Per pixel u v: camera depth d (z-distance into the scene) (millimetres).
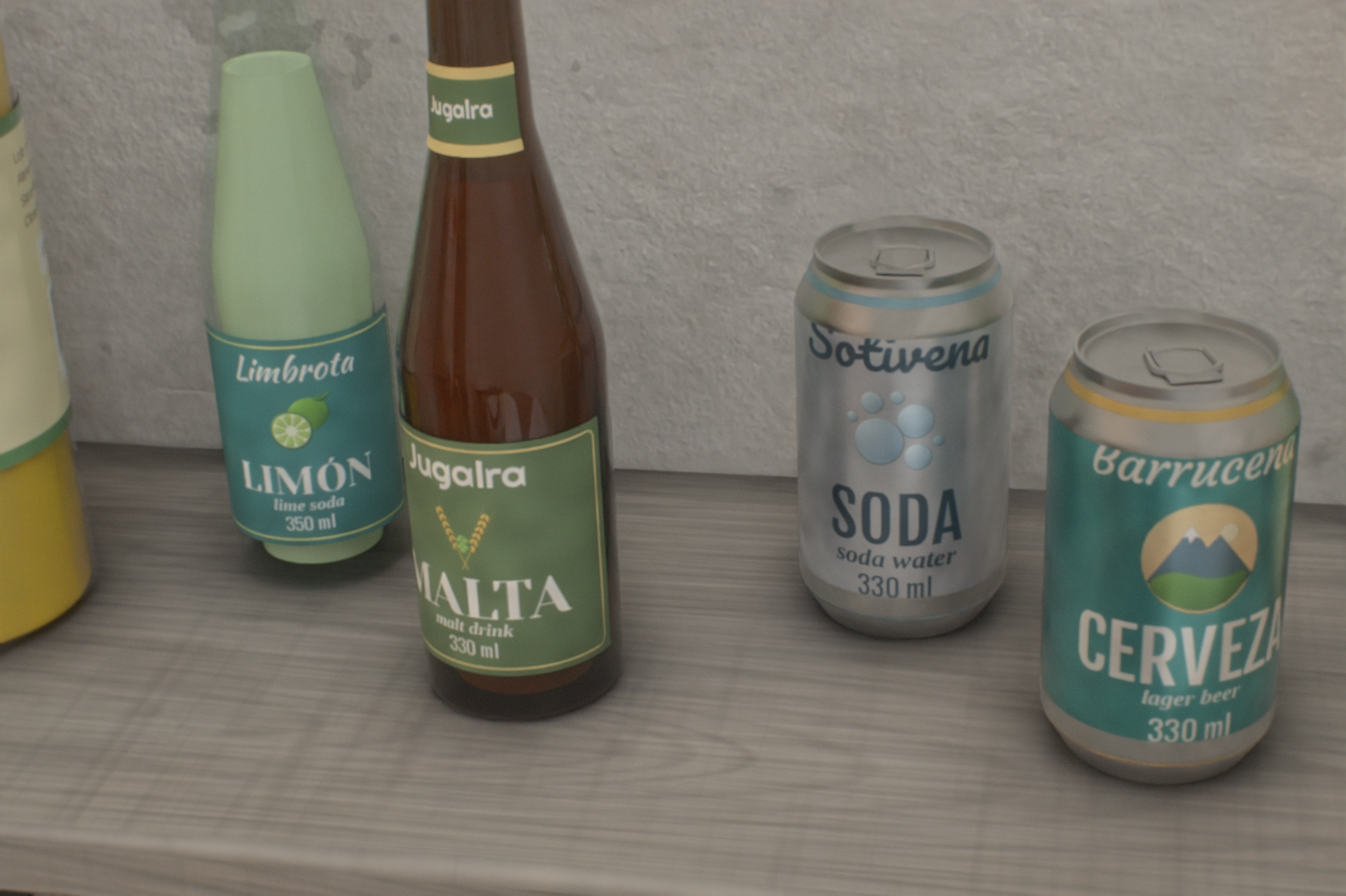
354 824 623
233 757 657
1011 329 673
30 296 690
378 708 678
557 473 633
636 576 746
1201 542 583
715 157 768
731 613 721
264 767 651
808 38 743
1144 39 722
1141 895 580
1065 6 722
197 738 667
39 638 725
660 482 809
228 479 747
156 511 804
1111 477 583
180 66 792
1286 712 656
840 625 712
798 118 756
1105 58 727
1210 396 572
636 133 770
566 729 663
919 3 731
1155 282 756
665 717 667
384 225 803
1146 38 722
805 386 679
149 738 668
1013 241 760
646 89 762
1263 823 607
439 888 607
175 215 818
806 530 701
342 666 701
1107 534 590
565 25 758
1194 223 745
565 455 633
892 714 663
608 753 650
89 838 626
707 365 802
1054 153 744
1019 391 783
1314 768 629
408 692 685
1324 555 740
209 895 624
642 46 756
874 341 652
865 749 647
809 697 674
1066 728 626
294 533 736
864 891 587
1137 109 732
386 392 737
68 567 729
